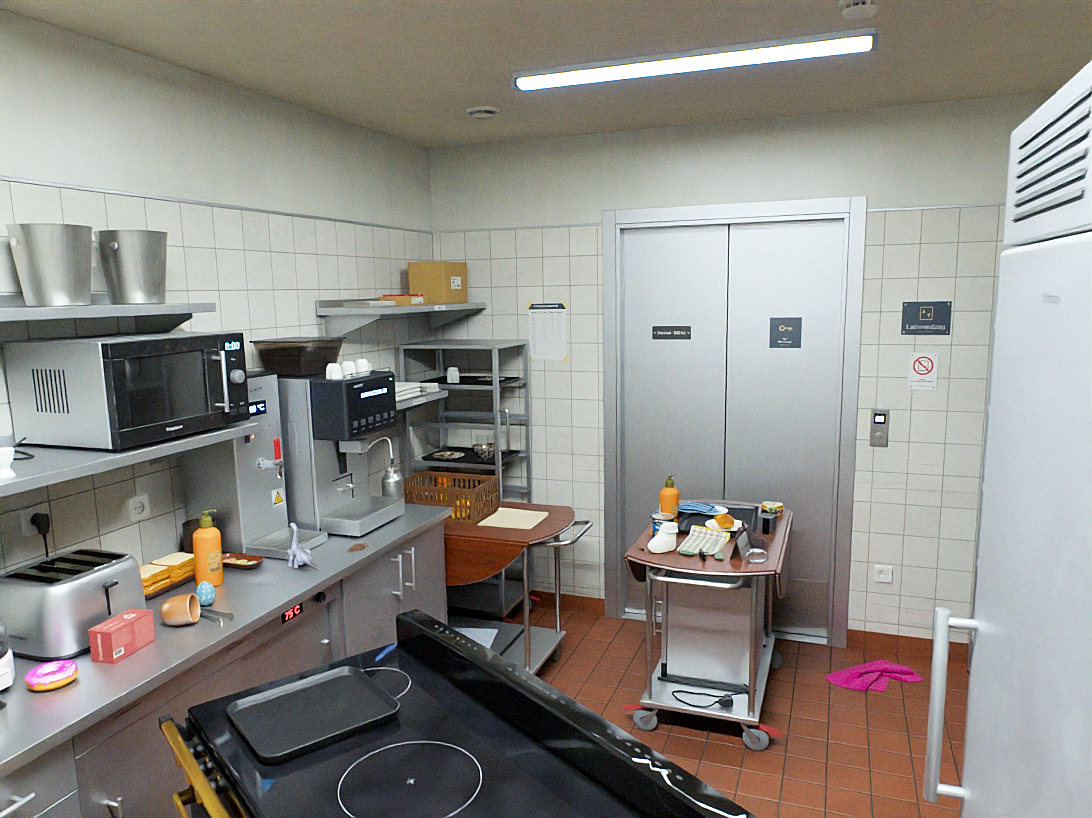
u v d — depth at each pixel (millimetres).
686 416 4109
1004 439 1132
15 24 2159
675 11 2246
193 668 2040
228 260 2938
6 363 2141
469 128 3801
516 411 4362
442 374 4422
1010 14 2327
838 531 3847
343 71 2786
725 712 3067
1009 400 1109
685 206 3859
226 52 2543
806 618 4054
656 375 4131
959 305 3520
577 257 4102
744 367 3966
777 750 3074
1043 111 1001
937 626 1297
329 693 1740
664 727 3250
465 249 4316
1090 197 792
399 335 4094
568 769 1462
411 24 2312
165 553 2715
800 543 4006
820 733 3184
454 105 3327
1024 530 990
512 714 1612
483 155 4196
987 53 2720
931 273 3539
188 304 2396
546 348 4239
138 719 1892
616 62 2701
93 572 2021
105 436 2054
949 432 3615
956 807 2720
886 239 3581
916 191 3510
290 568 2581
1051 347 899
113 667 1912
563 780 1429
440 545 3283
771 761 3003
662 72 2689
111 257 2273
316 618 2578
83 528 2415
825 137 3604
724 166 3777
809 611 4043
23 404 2143
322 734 1579
